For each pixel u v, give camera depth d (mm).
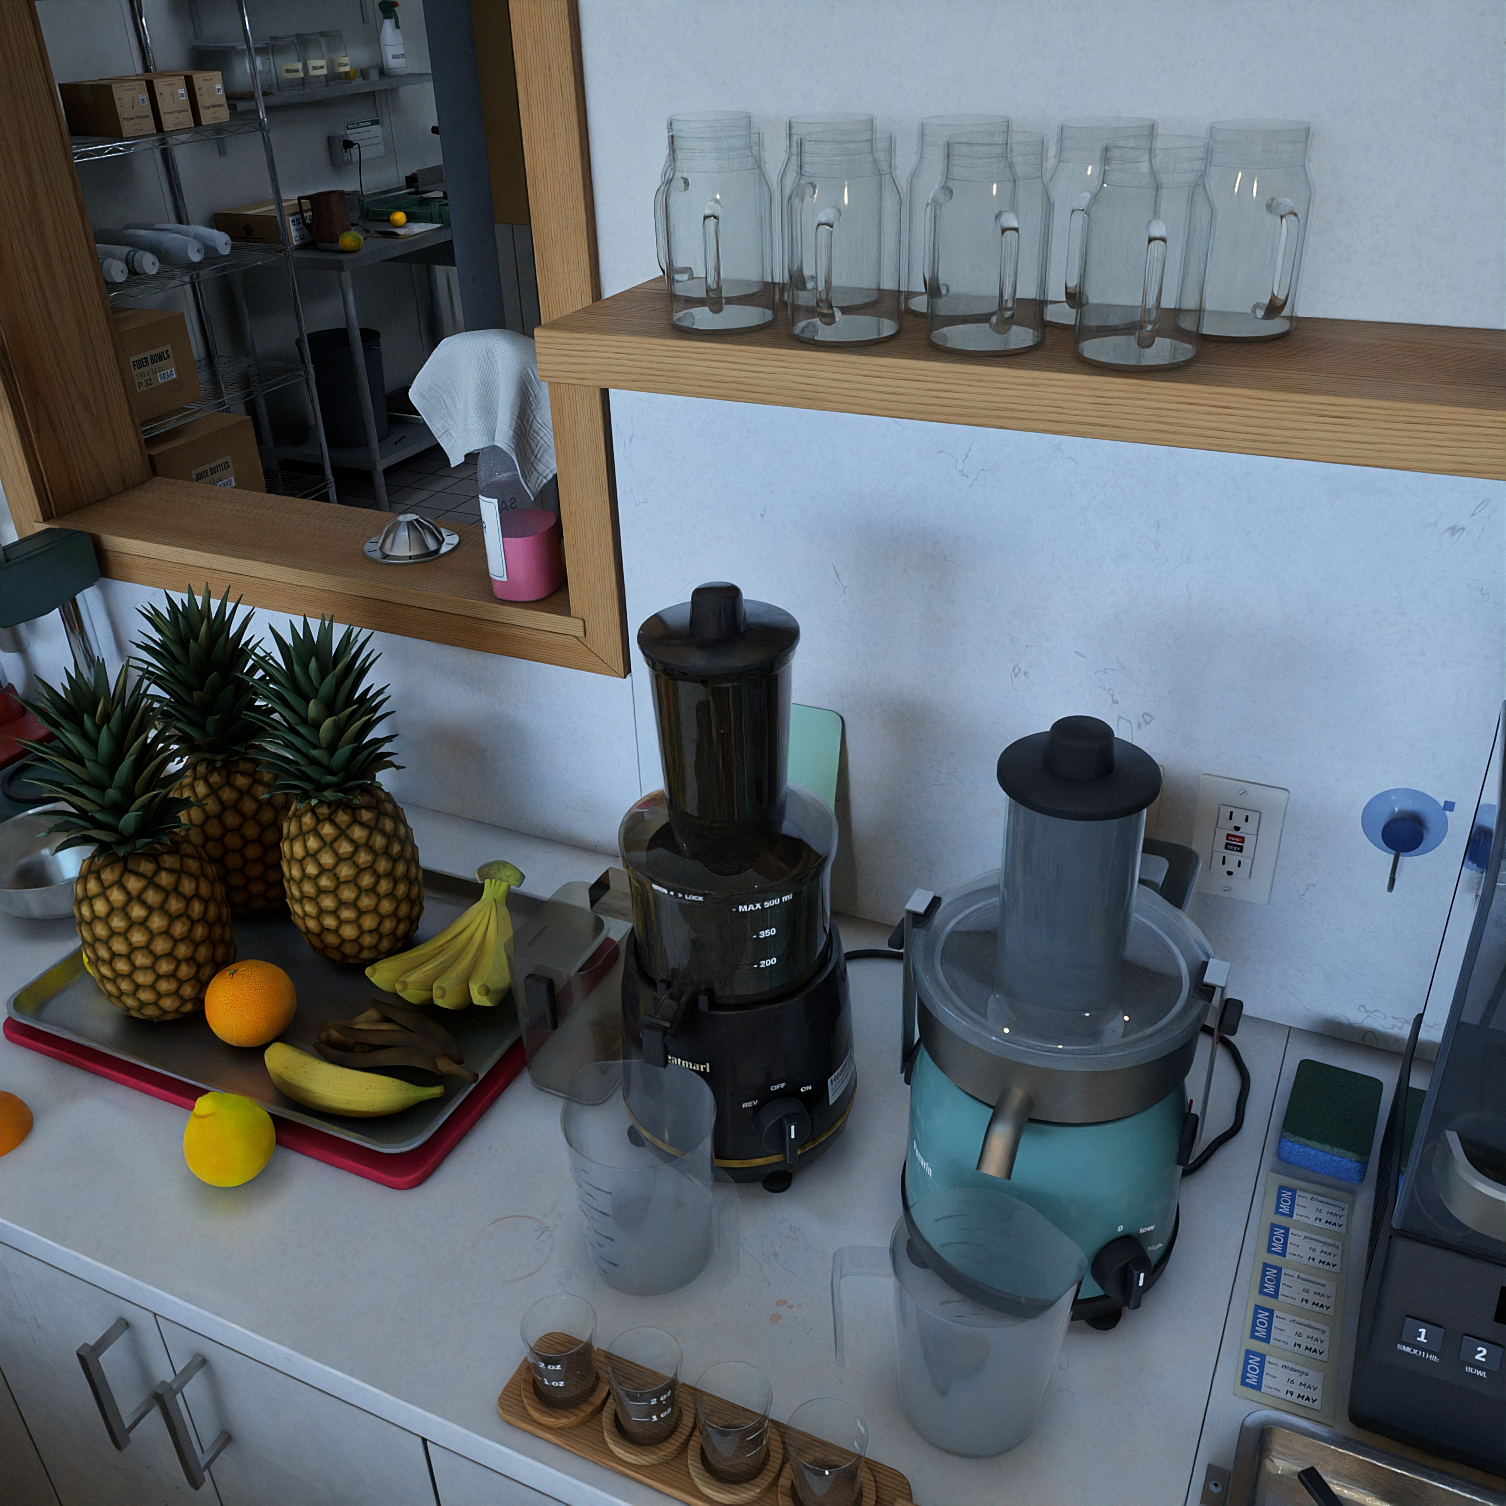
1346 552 1046
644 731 1423
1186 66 956
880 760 1314
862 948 1371
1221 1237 1056
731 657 929
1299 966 1223
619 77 1133
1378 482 1014
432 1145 1145
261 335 5195
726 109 1107
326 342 5247
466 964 1269
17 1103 1192
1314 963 1215
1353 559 1046
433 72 3197
